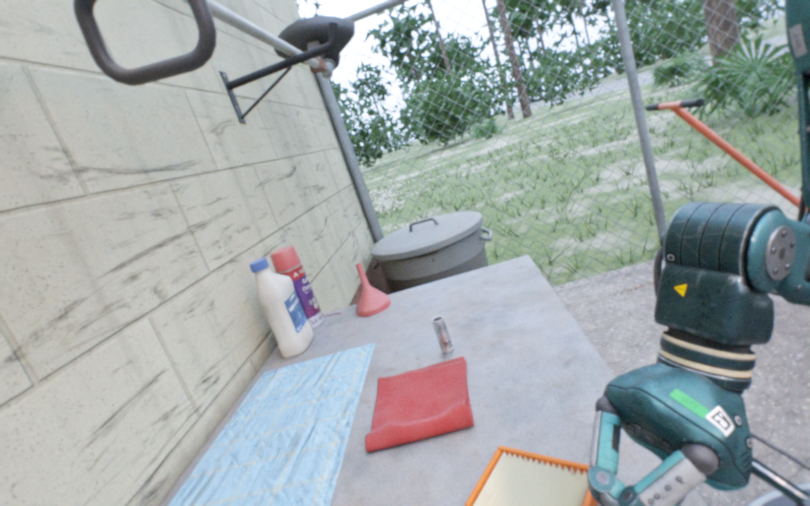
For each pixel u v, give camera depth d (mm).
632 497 289
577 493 402
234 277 985
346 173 2334
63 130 654
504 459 474
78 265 611
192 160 961
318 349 956
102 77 767
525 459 460
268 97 1534
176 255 817
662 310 332
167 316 748
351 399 711
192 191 927
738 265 290
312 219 1602
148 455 630
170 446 673
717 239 300
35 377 513
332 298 1559
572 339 668
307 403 745
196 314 823
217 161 1064
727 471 285
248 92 1375
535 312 790
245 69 1407
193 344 790
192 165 956
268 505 538
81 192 652
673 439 292
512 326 768
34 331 527
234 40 1390
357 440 605
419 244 1889
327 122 2261
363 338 932
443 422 553
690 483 275
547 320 748
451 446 533
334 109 2308
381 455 559
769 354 1583
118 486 572
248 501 557
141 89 862
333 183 2025
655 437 311
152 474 627
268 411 763
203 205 951
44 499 484
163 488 638
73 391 552
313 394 768
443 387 648
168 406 692
